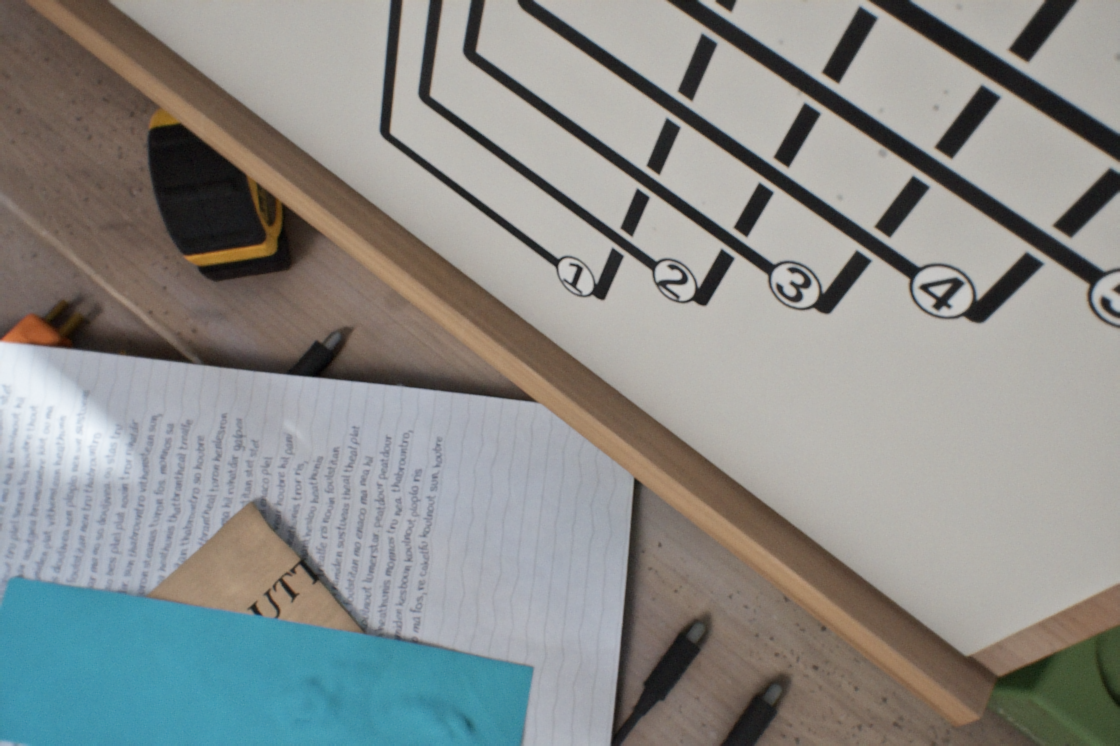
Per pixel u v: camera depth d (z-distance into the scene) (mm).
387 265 289
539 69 220
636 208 230
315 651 417
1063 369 187
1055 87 155
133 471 436
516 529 427
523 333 284
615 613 419
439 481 433
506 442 439
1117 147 155
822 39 174
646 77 203
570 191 240
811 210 199
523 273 273
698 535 438
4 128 494
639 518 440
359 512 433
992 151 168
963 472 220
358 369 459
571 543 425
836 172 190
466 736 407
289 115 295
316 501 435
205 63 305
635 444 273
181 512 435
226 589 423
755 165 201
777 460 257
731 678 422
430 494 432
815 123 186
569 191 240
